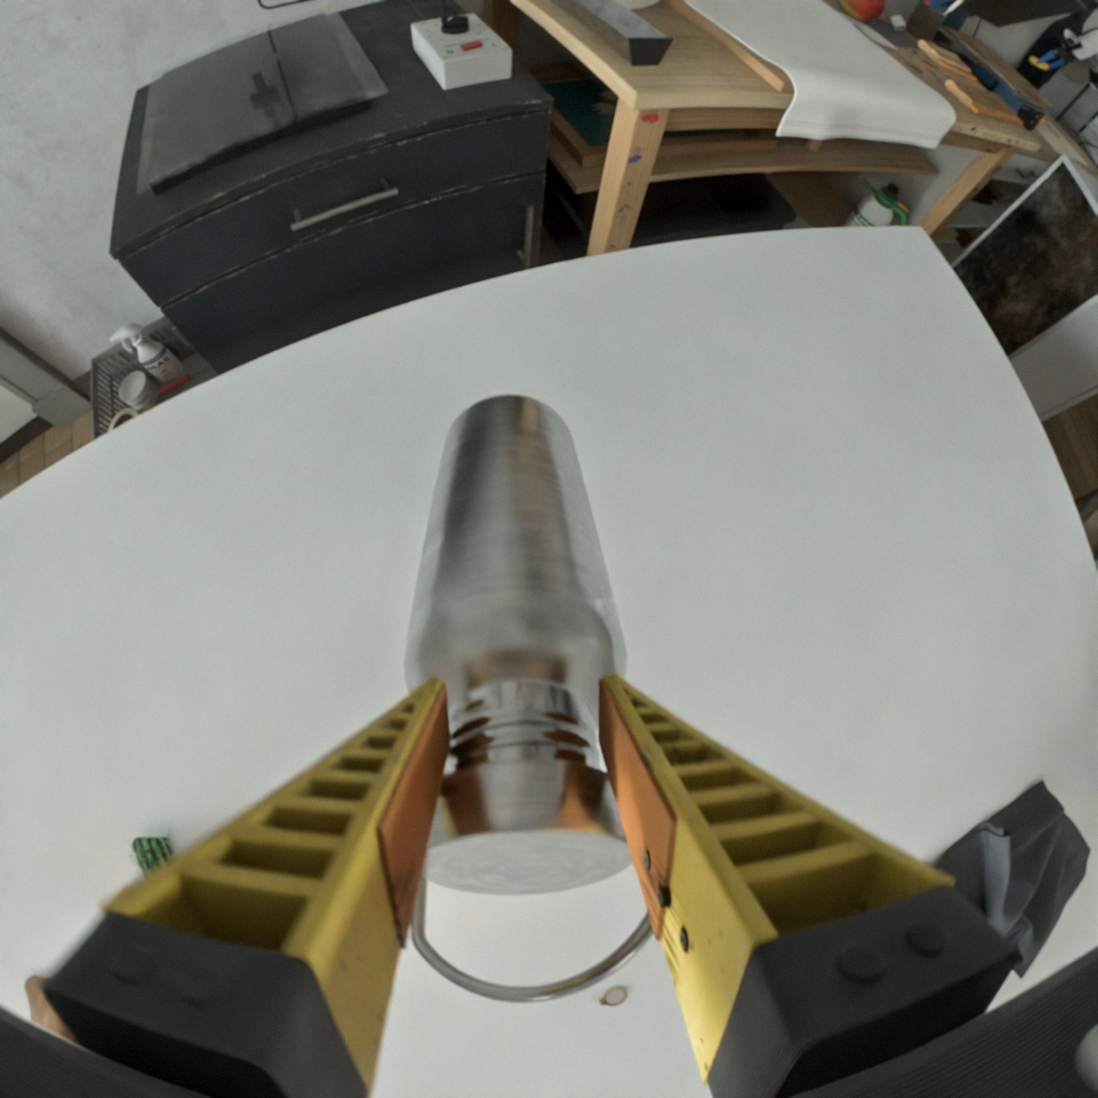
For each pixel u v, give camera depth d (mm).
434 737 104
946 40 794
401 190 602
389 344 454
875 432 480
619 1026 345
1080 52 633
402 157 547
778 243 525
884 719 419
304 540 412
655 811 70
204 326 656
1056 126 913
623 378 465
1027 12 514
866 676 426
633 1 540
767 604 432
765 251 519
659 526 438
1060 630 458
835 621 434
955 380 512
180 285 560
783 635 428
